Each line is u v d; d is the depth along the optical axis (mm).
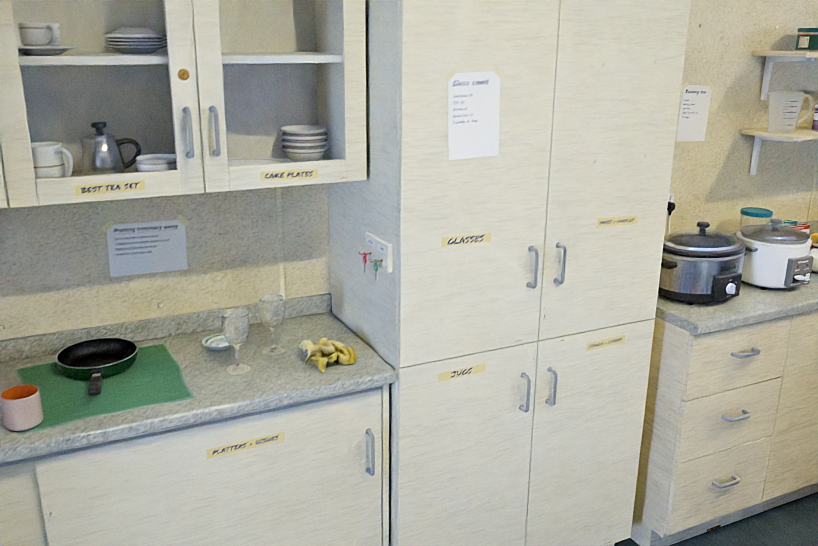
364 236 2128
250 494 1974
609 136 2118
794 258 2617
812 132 2962
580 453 2412
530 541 2421
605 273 2251
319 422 2007
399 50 1794
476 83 1889
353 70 1931
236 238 2267
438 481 2187
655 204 2263
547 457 2352
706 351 2443
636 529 2757
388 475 2150
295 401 1915
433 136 1879
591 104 2062
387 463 2137
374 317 2135
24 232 2010
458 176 1941
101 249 2107
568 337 2255
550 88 1990
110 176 1746
